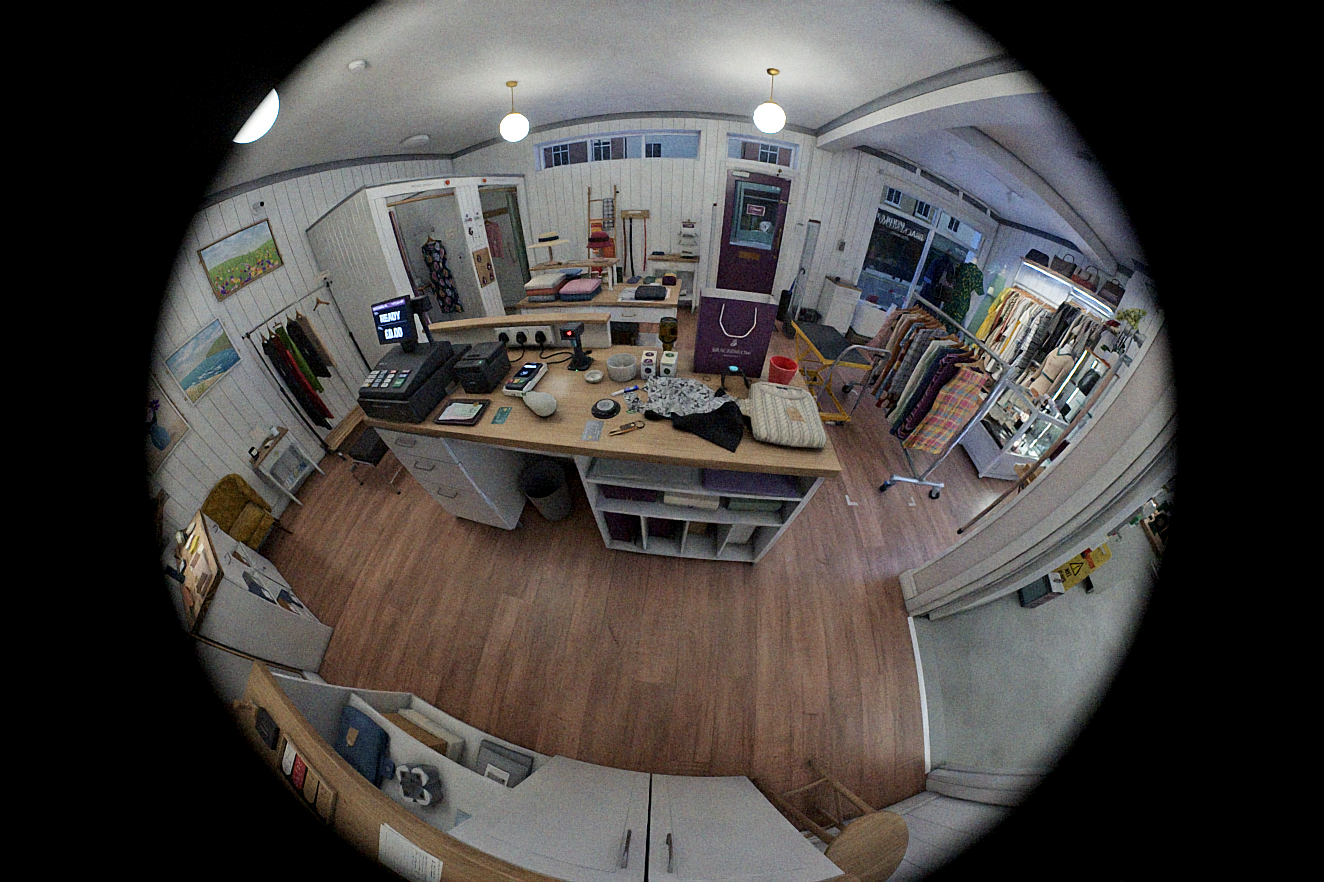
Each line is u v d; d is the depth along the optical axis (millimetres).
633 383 989
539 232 3409
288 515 1228
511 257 3640
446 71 642
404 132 1184
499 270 3810
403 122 1010
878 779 498
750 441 797
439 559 1307
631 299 2060
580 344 1013
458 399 905
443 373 911
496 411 874
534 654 1032
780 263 3422
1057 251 1057
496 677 920
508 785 488
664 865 171
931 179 1937
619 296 2117
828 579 1309
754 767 677
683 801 442
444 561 1304
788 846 191
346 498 1485
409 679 793
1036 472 596
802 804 505
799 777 608
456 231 2299
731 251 3436
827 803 480
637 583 1332
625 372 965
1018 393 1323
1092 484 272
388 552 1267
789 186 2649
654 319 2136
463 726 663
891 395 1959
